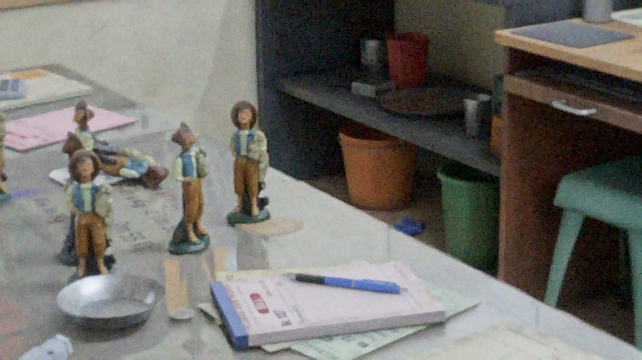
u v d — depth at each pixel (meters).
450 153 3.652
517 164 3.310
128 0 4.134
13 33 3.967
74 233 1.551
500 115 3.552
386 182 4.241
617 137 3.470
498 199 3.704
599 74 3.131
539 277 3.449
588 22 3.276
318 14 4.455
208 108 4.379
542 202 3.387
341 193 4.455
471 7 4.247
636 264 3.046
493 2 3.253
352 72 4.417
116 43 4.149
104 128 2.069
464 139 3.720
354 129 4.399
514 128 3.275
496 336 1.279
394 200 4.277
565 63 3.239
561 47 3.018
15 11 3.953
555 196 3.406
